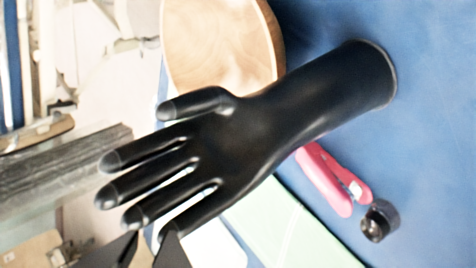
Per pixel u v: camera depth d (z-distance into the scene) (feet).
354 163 2.140
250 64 2.558
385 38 1.891
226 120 1.405
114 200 1.071
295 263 2.576
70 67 13.724
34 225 17.144
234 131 1.395
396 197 1.984
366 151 2.074
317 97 1.578
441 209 1.825
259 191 2.736
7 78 5.971
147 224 1.082
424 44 1.756
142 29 9.222
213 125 1.377
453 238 1.804
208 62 2.723
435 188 1.832
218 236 3.276
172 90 3.431
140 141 1.219
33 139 6.944
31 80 8.110
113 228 13.074
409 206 1.940
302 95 1.558
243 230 2.955
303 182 2.452
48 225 17.711
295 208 2.485
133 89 10.133
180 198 1.158
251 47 2.524
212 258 3.411
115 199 1.073
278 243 2.674
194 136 1.315
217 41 2.723
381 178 2.032
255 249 2.893
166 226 1.087
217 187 1.251
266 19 1.930
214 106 1.323
